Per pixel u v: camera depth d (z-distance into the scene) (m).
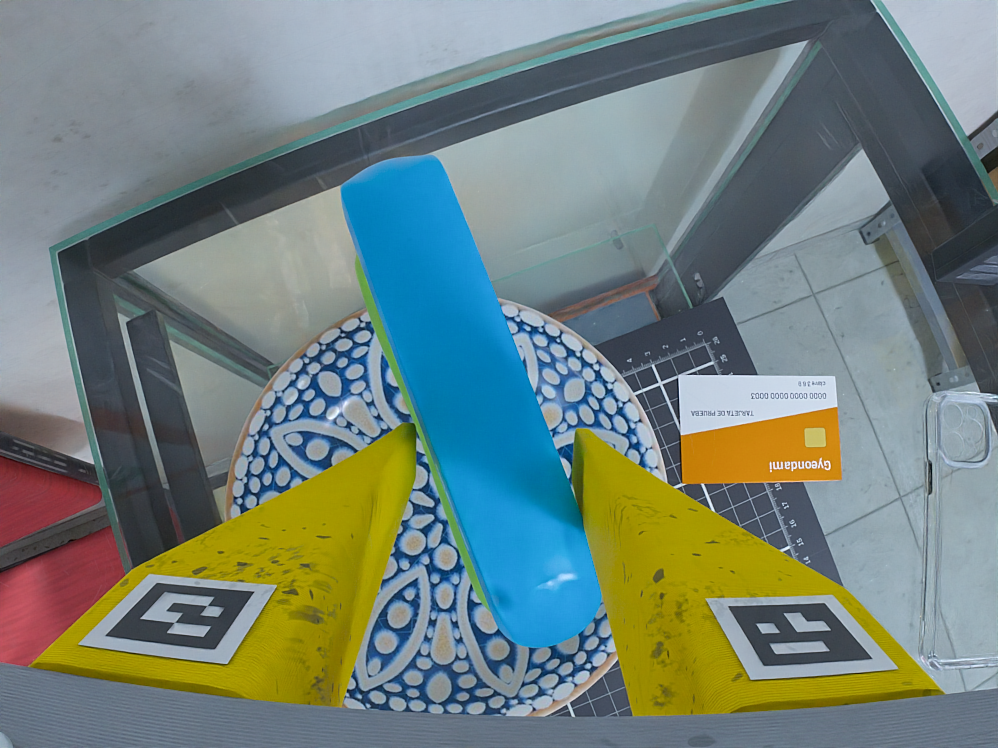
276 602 0.070
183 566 0.076
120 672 0.055
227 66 0.321
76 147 0.326
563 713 0.309
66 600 0.795
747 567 0.082
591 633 0.292
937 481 0.319
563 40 0.409
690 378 0.336
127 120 0.326
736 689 0.057
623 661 0.095
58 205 0.364
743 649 0.063
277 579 0.075
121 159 0.353
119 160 0.353
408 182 0.152
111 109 0.312
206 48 0.303
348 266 0.626
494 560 0.143
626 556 0.098
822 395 0.334
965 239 0.317
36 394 0.602
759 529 0.324
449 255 0.150
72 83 0.283
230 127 0.370
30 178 0.330
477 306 0.149
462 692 0.292
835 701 0.055
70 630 0.061
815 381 0.336
